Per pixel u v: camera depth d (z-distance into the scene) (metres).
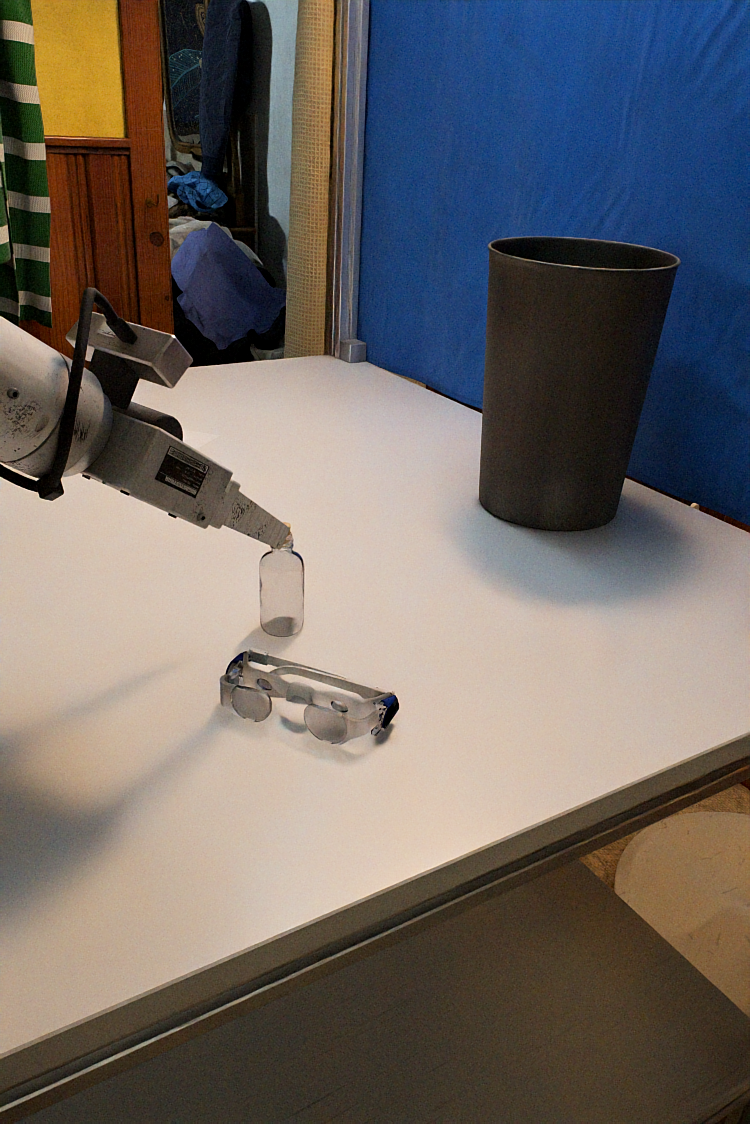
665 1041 1.115
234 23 3.035
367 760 0.659
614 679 0.772
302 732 0.685
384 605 0.870
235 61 3.082
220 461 1.206
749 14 0.956
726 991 1.436
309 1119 1.008
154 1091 1.029
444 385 1.553
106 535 0.983
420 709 0.719
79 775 0.630
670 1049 1.106
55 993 0.475
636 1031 1.126
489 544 1.008
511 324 0.953
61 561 0.922
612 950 1.236
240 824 0.594
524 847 0.610
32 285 1.813
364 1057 1.078
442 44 1.395
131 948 0.503
